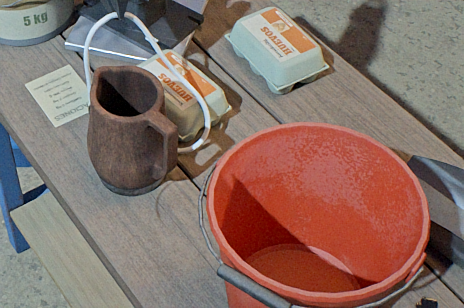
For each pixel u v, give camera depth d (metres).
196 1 1.546
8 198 2.030
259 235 1.158
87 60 1.264
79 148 1.366
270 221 1.147
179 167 1.325
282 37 1.374
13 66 1.519
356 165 1.042
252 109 1.371
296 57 1.340
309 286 1.135
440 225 1.099
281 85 1.356
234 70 1.436
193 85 1.329
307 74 1.357
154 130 1.191
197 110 1.297
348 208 1.088
